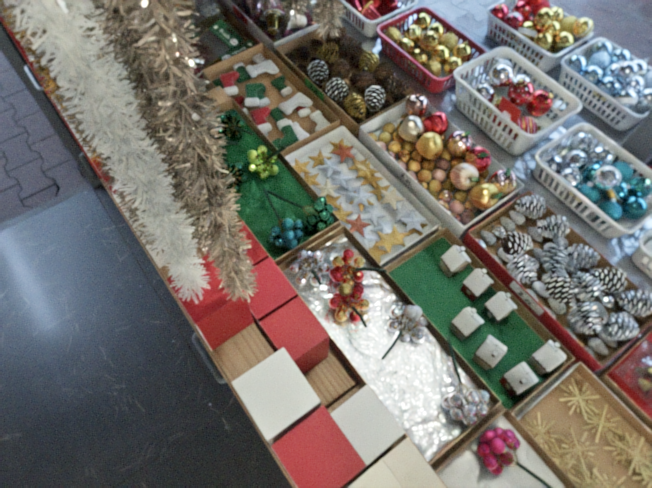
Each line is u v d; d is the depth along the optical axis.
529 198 0.975
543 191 1.053
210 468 1.620
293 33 1.307
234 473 1.614
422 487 0.573
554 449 0.776
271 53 1.209
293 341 0.662
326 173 1.064
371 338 0.770
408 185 1.025
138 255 2.029
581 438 0.793
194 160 0.355
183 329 1.867
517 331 0.885
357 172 1.067
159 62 0.267
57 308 1.902
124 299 1.926
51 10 0.241
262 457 1.640
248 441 1.665
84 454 1.636
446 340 0.744
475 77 1.166
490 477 0.671
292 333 0.667
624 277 0.870
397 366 0.748
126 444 1.654
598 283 0.904
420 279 0.936
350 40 1.182
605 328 0.850
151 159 0.362
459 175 0.975
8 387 1.744
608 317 0.840
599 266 0.937
